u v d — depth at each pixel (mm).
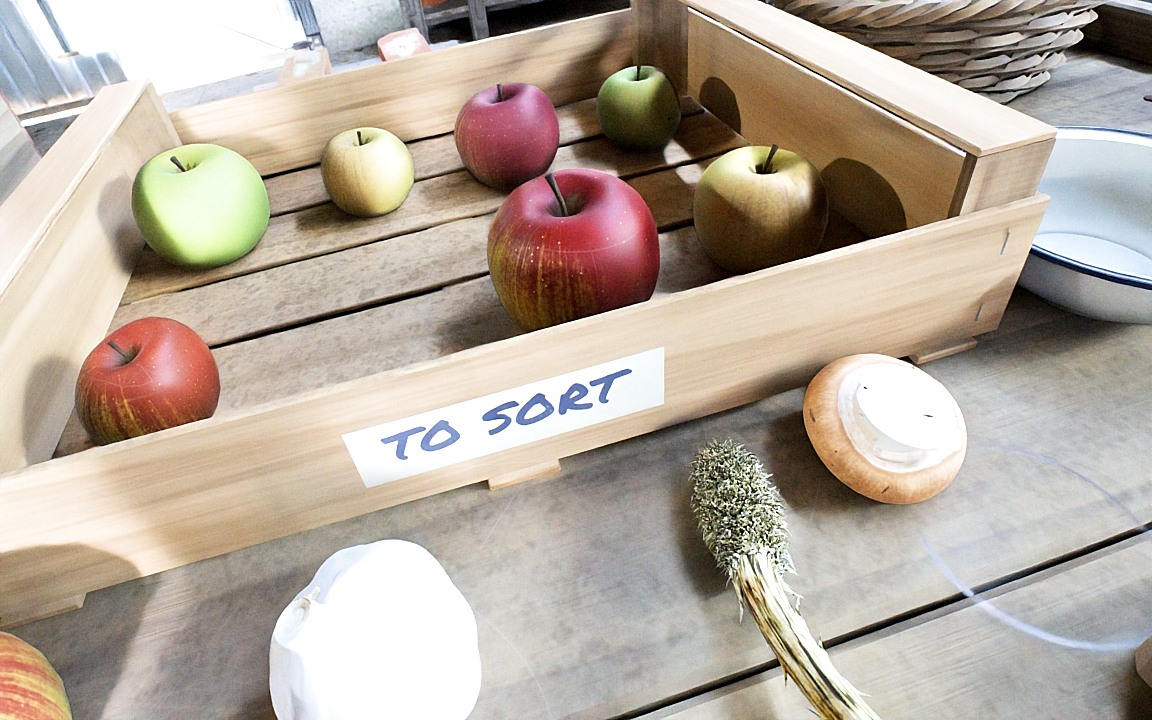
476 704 183
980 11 340
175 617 217
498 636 197
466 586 211
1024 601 183
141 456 191
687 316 208
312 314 330
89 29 3100
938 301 234
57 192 283
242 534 220
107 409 240
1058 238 296
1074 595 182
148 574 221
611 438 235
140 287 376
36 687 171
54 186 289
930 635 180
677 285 306
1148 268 273
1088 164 297
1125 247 285
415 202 407
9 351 264
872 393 204
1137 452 213
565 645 192
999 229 219
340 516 226
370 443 208
